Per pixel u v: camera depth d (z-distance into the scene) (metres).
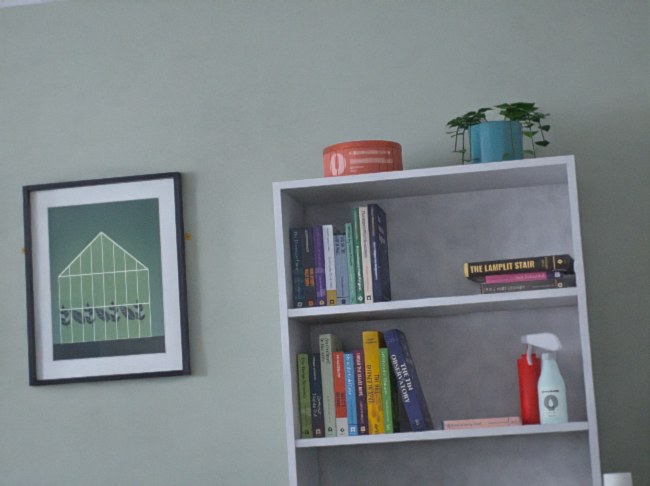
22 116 4.082
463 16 3.906
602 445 3.716
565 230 3.766
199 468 3.883
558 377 3.532
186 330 3.907
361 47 3.943
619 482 2.048
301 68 3.964
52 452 3.955
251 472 3.858
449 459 3.748
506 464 3.722
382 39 3.936
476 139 3.644
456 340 3.780
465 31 3.900
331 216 3.873
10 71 4.104
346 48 3.949
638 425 3.707
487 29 3.891
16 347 4.007
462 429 3.477
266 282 3.911
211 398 3.899
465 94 3.880
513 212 3.794
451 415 3.760
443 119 3.882
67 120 4.059
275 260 3.914
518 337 3.754
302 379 3.621
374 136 3.908
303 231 3.662
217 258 3.941
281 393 3.869
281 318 3.577
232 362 3.901
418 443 3.765
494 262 3.563
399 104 3.907
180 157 3.992
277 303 3.899
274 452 3.854
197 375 3.913
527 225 3.784
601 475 3.708
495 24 3.889
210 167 3.974
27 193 4.021
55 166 4.049
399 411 3.783
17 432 3.978
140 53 4.046
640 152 3.786
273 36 3.988
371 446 3.785
